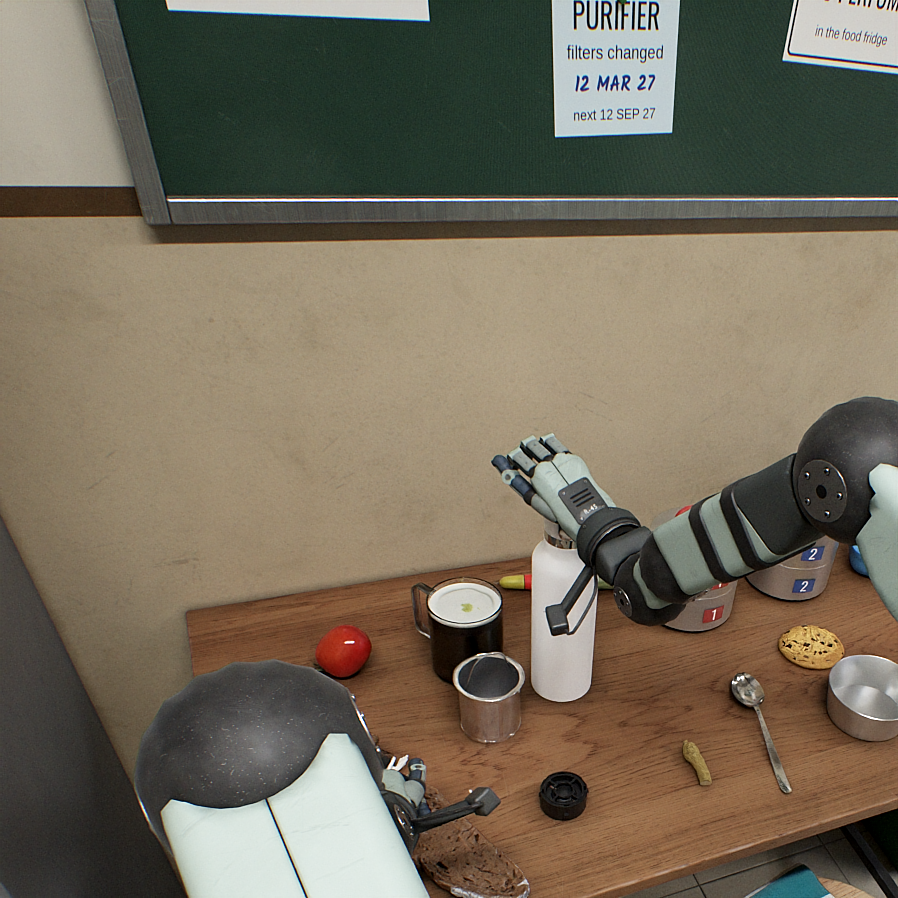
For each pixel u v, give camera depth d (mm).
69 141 759
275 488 1046
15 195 769
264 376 955
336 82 795
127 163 786
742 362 1198
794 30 924
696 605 1152
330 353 967
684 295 1096
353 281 928
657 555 721
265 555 1099
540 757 1004
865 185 1079
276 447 1013
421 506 1143
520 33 828
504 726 1030
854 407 534
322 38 770
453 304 987
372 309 955
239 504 1041
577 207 948
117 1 702
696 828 960
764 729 1060
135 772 339
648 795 984
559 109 883
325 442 1033
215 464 997
